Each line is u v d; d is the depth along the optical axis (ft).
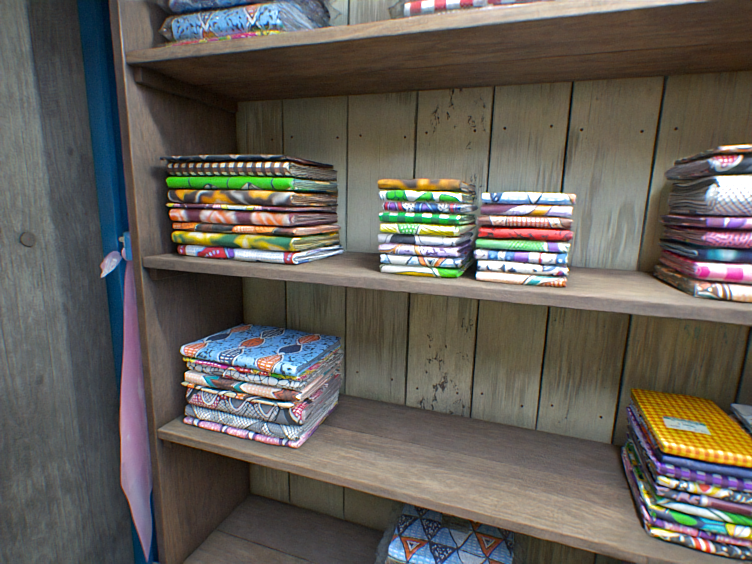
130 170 2.738
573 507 2.406
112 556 4.081
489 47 2.187
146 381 3.031
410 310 3.428
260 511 4.072
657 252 2.782
